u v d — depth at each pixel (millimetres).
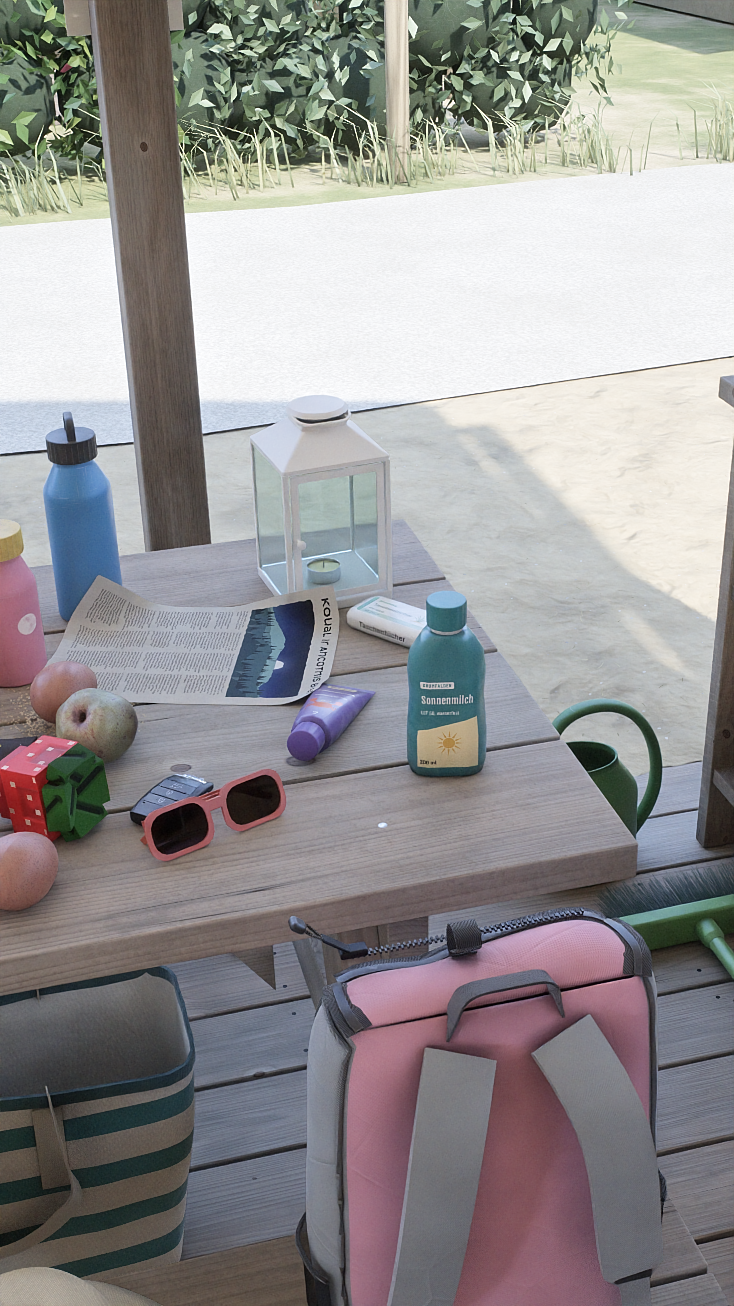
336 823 1320
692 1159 1951
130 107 1920
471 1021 1018
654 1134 1114
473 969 1040
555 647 3173
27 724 1480
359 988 1032
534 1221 1088
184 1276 1271
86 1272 1742
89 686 1461
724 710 2411
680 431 4267
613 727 2889
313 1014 2206
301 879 1251
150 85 1914
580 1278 1131
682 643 3172
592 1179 1025
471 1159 994
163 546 2206
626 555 3570
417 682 1332
